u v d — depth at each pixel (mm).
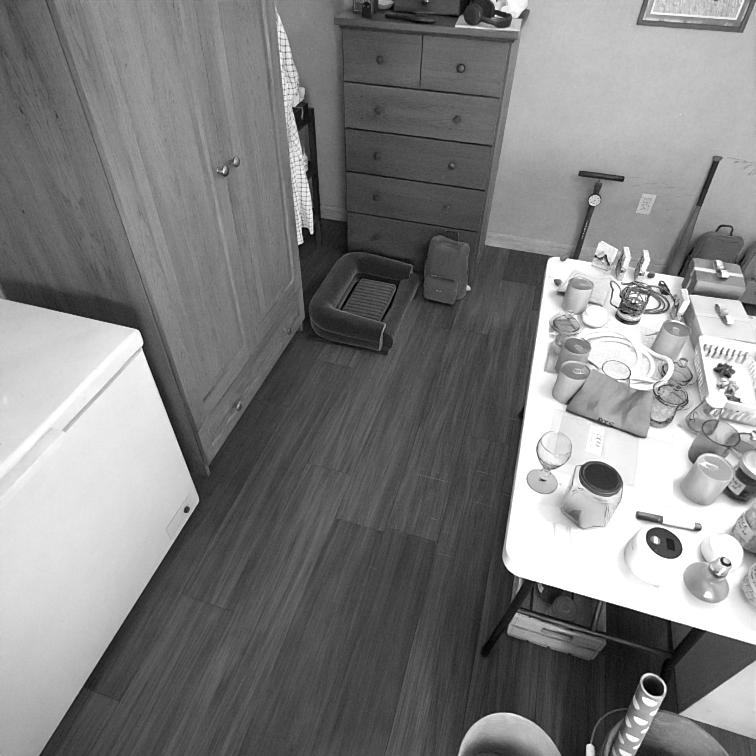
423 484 2114
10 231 1517
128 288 1528
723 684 1365
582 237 3087
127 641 1685
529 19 2573
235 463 2177
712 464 1171
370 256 2970
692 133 2683
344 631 1713
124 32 1223
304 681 1609
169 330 1634
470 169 2648
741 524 1108
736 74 2477
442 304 2956
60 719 1488
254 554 1897
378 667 1639
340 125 3189
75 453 1321
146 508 1671
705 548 1096
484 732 1372
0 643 1222
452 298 2881
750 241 2936
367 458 2201
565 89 2721
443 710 1558
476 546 1927
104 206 1350
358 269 2973
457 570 1862
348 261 2916
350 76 2527
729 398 1396
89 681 1603
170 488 1782
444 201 2798
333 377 2537
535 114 2838
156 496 1711
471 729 1290
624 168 2882
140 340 1461
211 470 2151
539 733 1295
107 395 1387
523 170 3046
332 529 1970
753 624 1016
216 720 1535
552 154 2944
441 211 2840
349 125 2683
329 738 1507
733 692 1377
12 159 1338
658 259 3147
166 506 1782
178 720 1534
